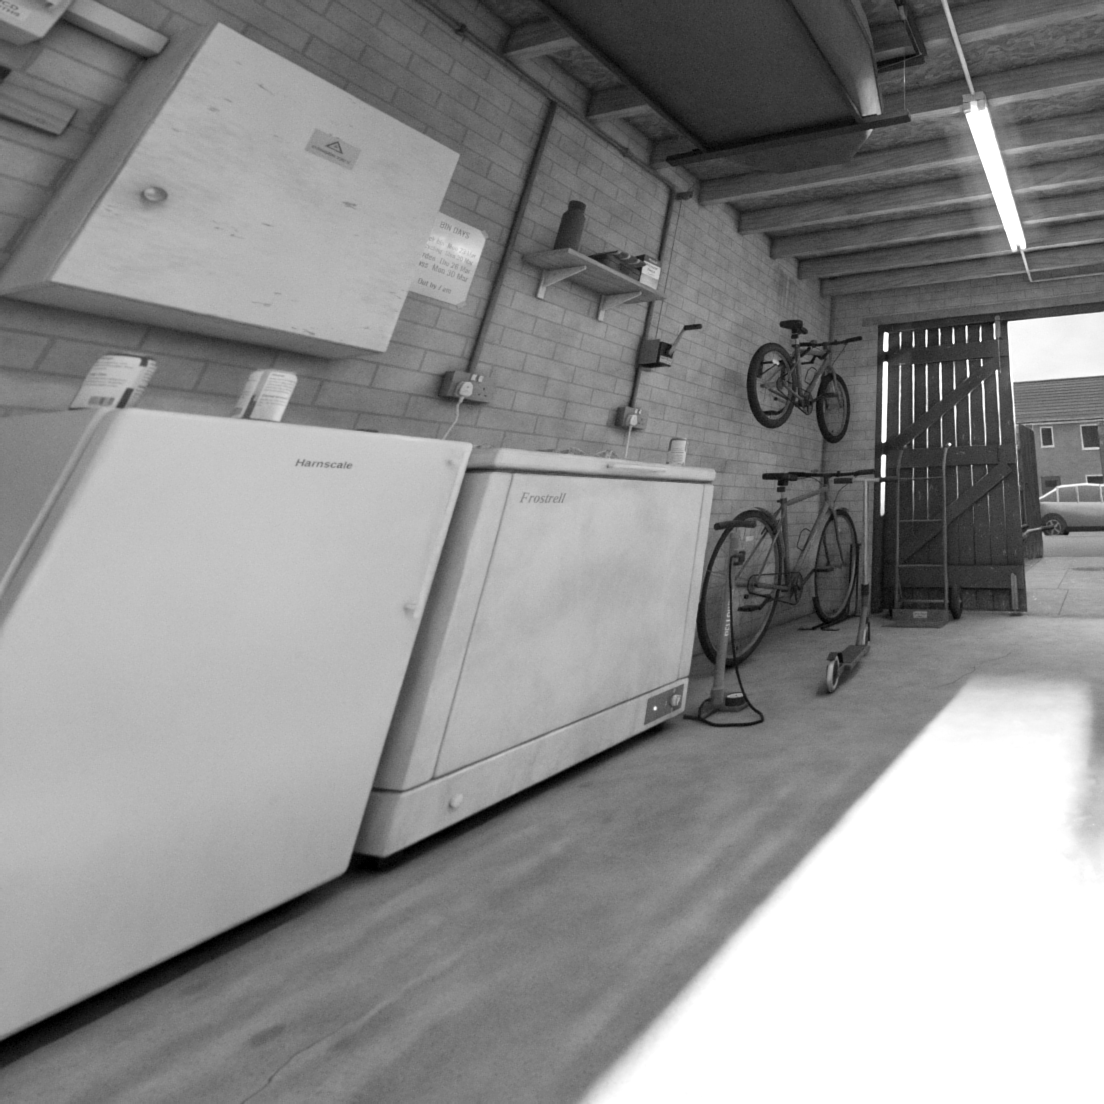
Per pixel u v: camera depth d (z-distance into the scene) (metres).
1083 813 1.291
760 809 1.344
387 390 1.731
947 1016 0.781
